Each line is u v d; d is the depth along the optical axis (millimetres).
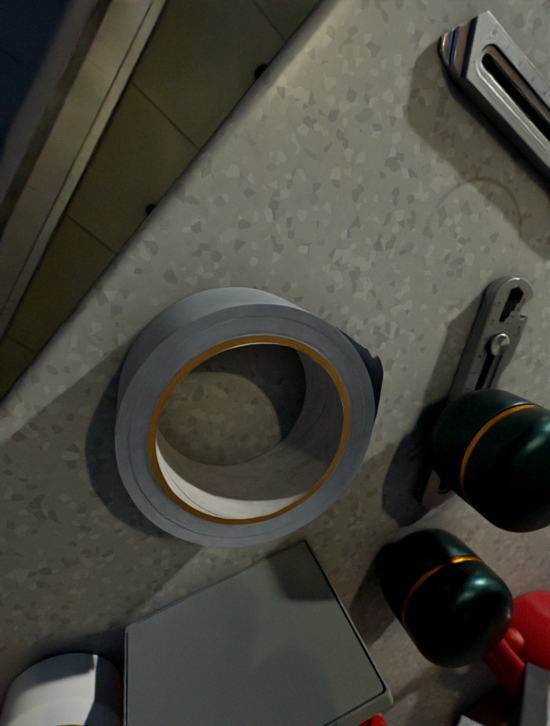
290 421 234
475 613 233
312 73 182
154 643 230
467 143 212
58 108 748
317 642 204
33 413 193
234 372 215
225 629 224
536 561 340
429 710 364
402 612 254
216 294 185
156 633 235
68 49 667
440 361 250
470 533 306
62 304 1009
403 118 199
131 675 218
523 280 238
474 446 213
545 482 199
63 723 211
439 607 233
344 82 187
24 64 657
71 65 698
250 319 162
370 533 278
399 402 251
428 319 238
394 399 249
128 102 920
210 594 247
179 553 240
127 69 788
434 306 237
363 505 268
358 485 262
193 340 158
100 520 220
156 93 930
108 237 992
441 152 210
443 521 294
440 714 371
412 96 197
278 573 245
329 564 276
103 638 244
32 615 226
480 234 231
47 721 210
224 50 941
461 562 248
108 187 960
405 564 261
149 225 184
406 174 208
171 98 941
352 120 193
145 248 185
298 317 167
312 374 214
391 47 188
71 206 951
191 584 250
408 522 285
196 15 906
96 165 940
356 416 190
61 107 763
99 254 998
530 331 262
